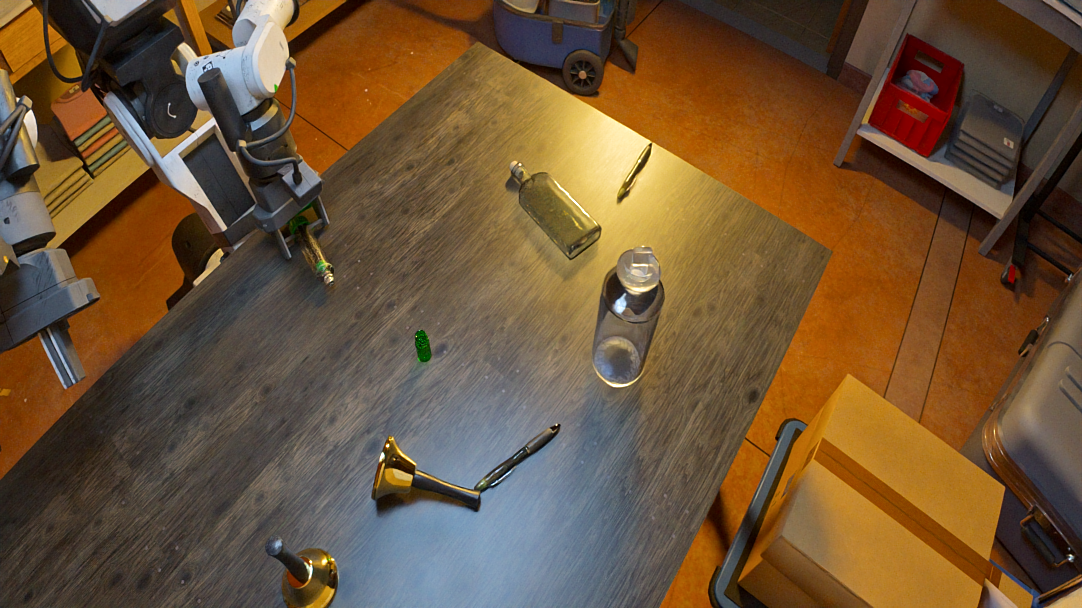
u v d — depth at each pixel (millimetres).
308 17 2257
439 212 1024
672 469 793
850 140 2055
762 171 2130
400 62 2433
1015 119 1891
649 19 2614
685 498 773
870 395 1166
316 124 2235
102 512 747
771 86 2387
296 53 2470
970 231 2006
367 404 837
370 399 841
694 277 957
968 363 1726
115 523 740
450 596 709
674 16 2632
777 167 2143
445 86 1198
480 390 850
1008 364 1724
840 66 2377
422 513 760
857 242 1966
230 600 699
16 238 543
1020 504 1322
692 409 838
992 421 1365
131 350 876
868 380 1696
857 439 1118
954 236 1992
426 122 1142
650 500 771
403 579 718
